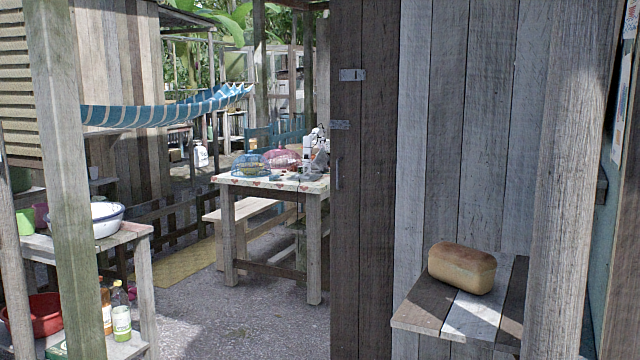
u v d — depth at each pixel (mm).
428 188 1784
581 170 851
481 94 1640
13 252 1523
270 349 2582
